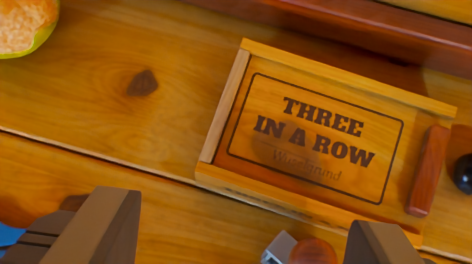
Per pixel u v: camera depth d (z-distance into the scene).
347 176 0.459
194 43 0.525
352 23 0.486
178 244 0.485
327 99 0.473
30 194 0.492
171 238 0.486
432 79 0.522
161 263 0.481
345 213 0.447
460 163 0.487
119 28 0.527
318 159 0.462
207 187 0.490
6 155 0.499
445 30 0.478
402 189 0.458
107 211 0.097
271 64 0.479
